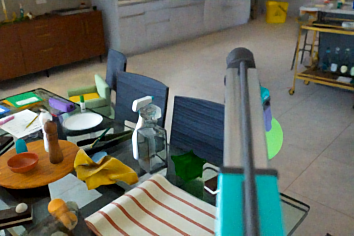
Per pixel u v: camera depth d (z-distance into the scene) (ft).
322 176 8.589
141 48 19.579
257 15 29.981
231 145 2.049
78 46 16.899
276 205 1.664
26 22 14.818
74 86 15.028
